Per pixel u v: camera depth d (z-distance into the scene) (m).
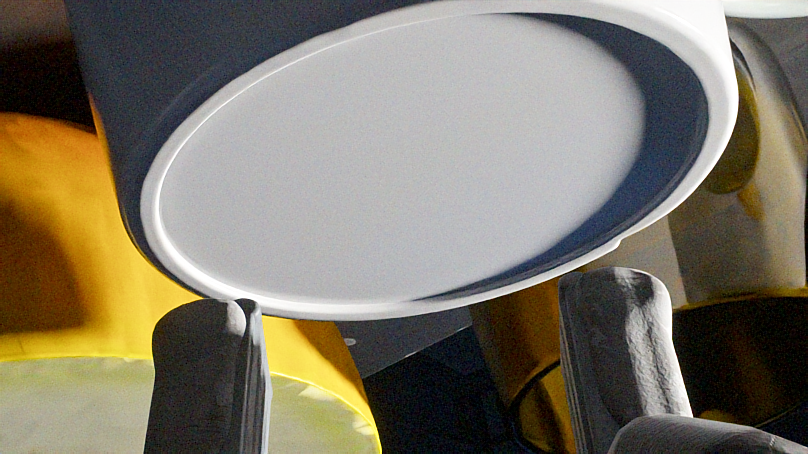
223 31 0.296
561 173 0.340
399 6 0.289
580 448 0.249
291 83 0.302
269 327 0.394
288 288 0.356
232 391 0.249
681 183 0.348
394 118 0.316
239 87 0.298
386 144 0.322
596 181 0.344
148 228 0.327
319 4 0.290
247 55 0.293
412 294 0.366
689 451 0.108
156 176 0.314
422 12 0.291
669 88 0.324
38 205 0.385
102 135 0.326
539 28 0.302
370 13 0.289
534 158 0.334
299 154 0.319
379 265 0.355
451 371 2.230
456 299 0.369
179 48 0.301
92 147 0.410
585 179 0.343
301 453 0.423
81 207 0.388
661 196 0.351
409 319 0.580
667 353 0.250
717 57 0.316
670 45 0.310
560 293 0.261
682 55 0.313
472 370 2.235
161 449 0.242
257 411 0.252
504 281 0.368
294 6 0.291
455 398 2.302
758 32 0.486
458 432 2.434
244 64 0.294
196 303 0.262
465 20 0.297
